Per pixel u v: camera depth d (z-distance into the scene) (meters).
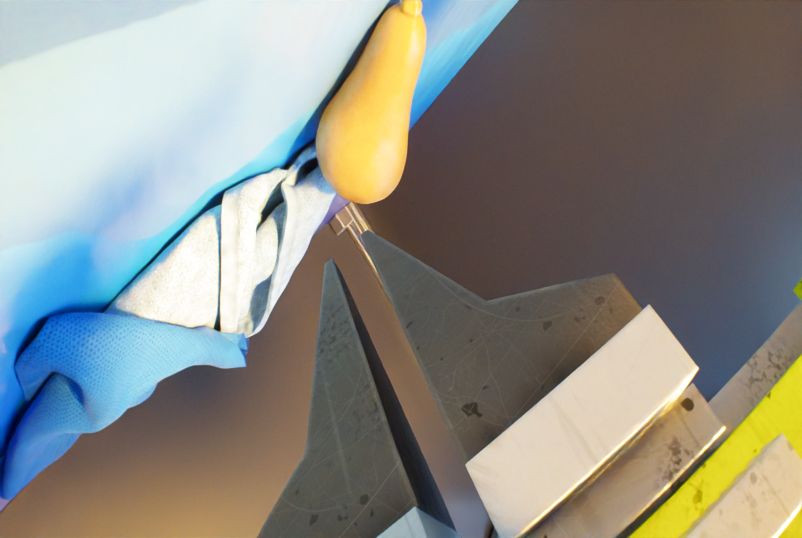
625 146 0.548
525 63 0.571
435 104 0.661
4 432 0.238
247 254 0.265
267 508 0.557
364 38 0.258
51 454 0.341
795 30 0.399
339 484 0.073
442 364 0.078
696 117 0.491
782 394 0.064
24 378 0.204
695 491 0.063
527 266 0.691
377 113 0.264
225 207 0.250
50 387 0.228
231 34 0.153
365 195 0.296
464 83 0.625
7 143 0.100
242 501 0.538
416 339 0.084
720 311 0.563
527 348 0.072
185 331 0.261
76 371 0.199
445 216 0.732
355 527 0.068
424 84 0.508
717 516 0.053
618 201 0.580
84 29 0.098
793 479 0.052
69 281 0.186
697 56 0.466
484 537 0.803
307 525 0.071
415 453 0.091
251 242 0.263
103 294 0.231
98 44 0.105
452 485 0.792
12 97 0.091
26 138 0.105
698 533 0.053
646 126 0.525
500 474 0.063
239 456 0.555
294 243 0.333
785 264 0.495
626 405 0.062
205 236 0.251
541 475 0.061
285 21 0.175
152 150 0.168
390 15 0.240
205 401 0.548
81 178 0.141
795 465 0.052
